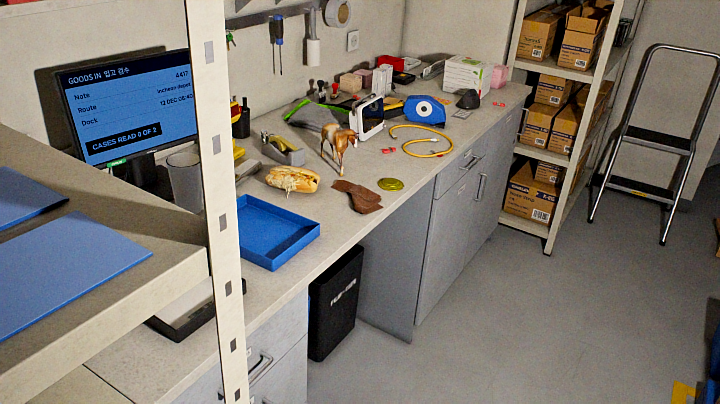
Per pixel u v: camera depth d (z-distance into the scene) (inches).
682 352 91.47
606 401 81.64
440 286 91.56
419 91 93.38
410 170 67.23
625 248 118.03
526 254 113.97
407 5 107.24
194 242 18.60
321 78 90.54
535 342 91.68
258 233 53.22
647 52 123.81
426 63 108.51
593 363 88.23
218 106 16.56
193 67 15.23
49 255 17.33
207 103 16.13
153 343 40.26
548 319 96.84
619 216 129.87
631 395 82.89
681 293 105.42
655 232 124.48
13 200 19.81
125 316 16.23
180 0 61.43
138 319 16.74
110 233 18.57
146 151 55.19
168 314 42.58
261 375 48.48
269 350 48.28
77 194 20.87
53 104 52.60
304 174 60.51
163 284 17.20
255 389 48.36
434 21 105.51
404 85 95.72
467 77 90.77
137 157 54.61
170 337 40.58
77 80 48.84
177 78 56.33
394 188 62.58
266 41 76.01
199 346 40.28
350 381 82.30
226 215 18.55
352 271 83.01
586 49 95.70
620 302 102.04
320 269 50.02
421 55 109.96
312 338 82.71
